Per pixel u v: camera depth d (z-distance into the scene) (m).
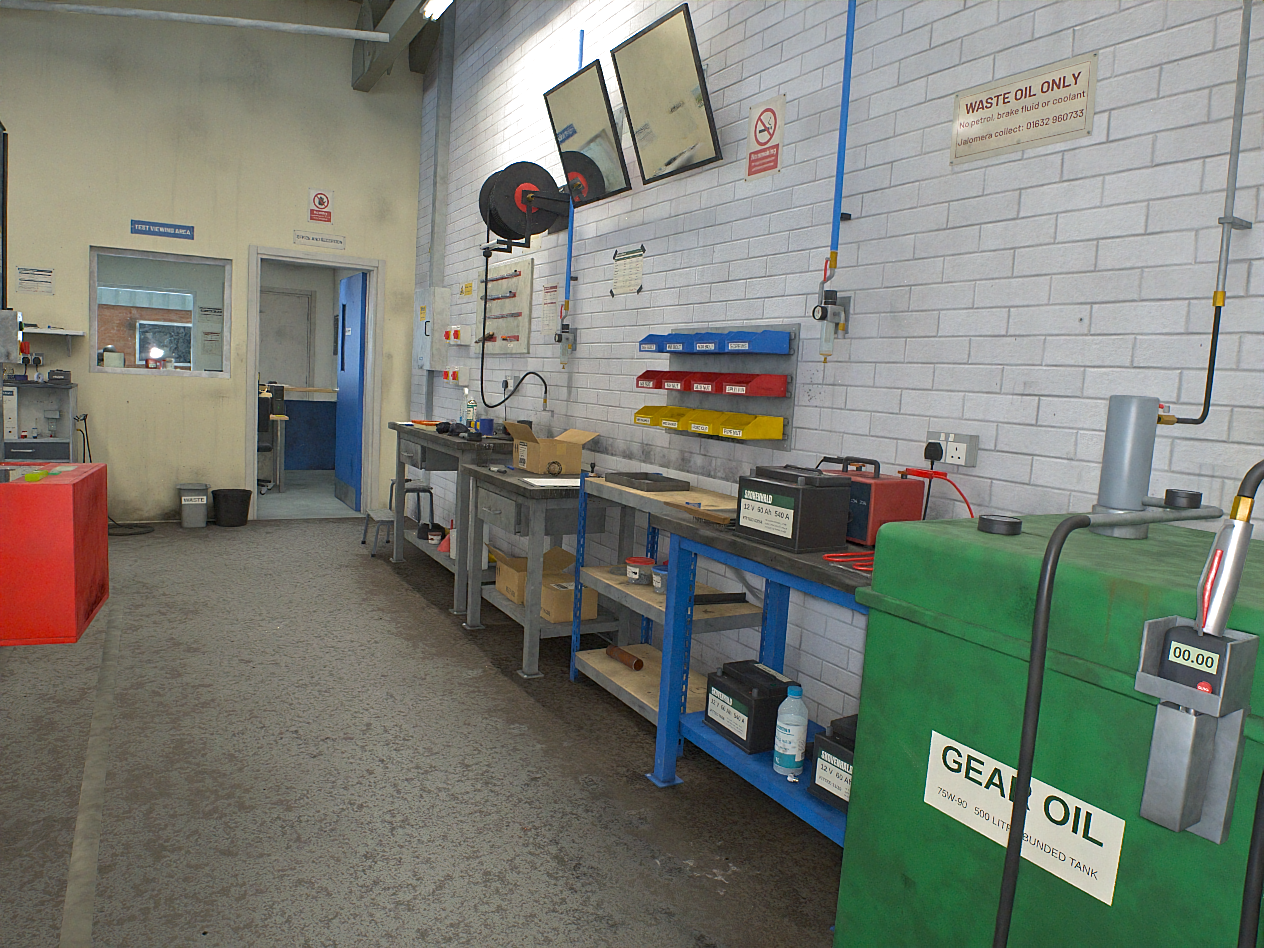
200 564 4.991
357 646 3.714
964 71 2.239
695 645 3.380
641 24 3.724
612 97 3.961
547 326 4.607
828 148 2.702
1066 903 1.198
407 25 5.182
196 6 5.847
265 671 3.334
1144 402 1.472
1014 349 2.122
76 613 1.258
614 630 3.707
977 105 2.203
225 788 2.390
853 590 1.830
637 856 2.191
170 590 4.390
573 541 4.341
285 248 6.373
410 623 4.106
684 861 2.180
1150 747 1.018
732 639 3.166
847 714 2.643
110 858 2.001
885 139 2.490
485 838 2.231
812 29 2.759
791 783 2.231
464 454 4.239
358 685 3.257
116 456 5.976
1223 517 1.692
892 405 2.479
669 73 3.159
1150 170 1.813
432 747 2.760
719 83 3.216
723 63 3.192
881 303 2.513
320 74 6.328
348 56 6.411
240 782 2.432
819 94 2.735
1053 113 2.012
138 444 6.039
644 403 3.718
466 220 5.781
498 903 1.953
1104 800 1.151
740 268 3.113
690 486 3.309
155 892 1.887
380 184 6.663
